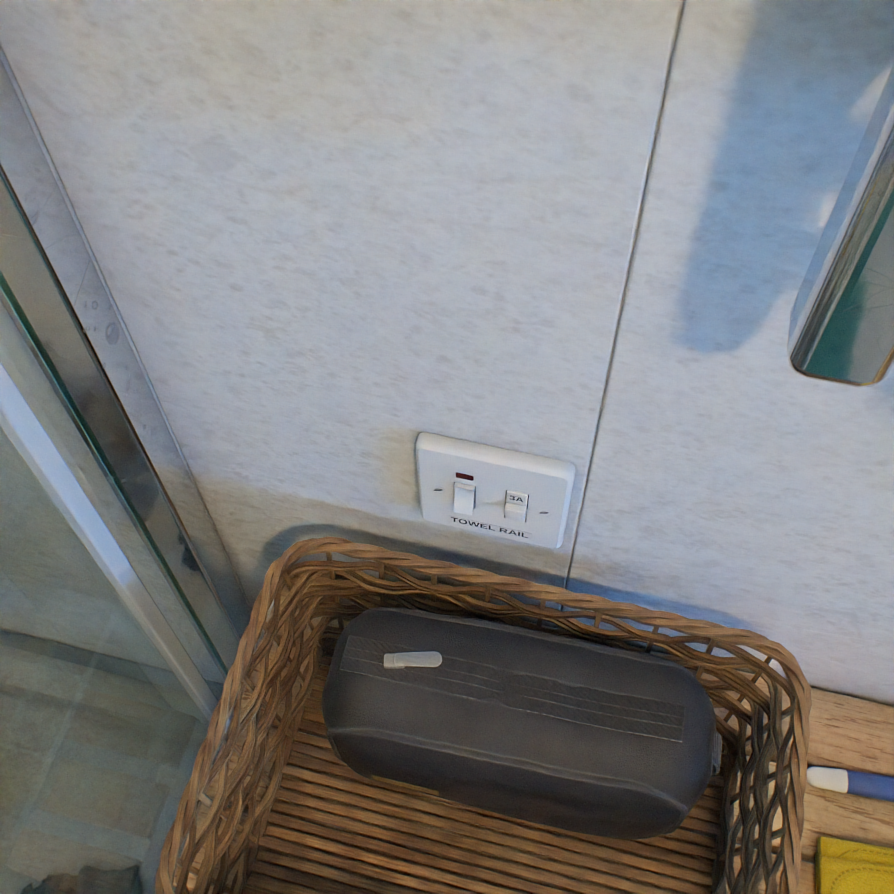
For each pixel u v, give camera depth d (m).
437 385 0.503
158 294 0.497
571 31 0.320
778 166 0.344
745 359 0.430
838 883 0.608
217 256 0.461
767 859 0.541
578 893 0.621
